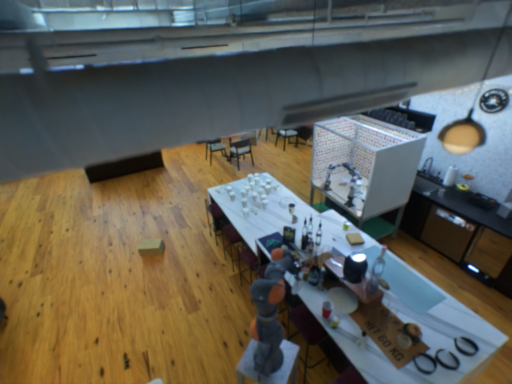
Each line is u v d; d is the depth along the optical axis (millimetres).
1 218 5581
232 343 3189
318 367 2928
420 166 4744
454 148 1424
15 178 811
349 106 1245
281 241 3067
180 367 2987
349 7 2455
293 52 1060
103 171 6699
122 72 823
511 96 3436
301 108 1067
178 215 5420
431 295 2390
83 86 771
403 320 2205
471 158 4011
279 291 1715
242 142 6635
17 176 802
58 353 3180
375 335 2108
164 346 3192
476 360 1933
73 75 779
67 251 4656
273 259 2083
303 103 1080
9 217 5600
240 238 3828
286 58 1024
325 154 4702
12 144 721
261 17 3699
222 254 4446
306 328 2365
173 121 884
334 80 1103
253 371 2088
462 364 1914
